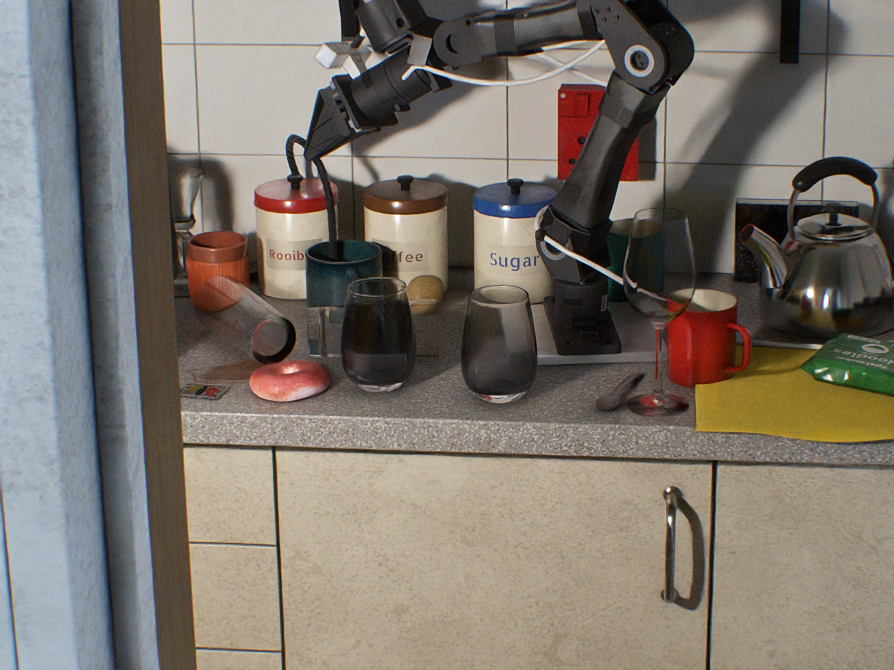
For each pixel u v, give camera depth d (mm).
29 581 892
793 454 2629
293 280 3035
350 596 2792
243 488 2756
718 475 2690
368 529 2759
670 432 2634
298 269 3030
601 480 2707
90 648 919
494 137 3099
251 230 3179
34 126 827
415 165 3124
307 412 2681
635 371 2795
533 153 3102
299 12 3066
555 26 2751
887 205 3077
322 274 2944
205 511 2772
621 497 2712
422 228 3006
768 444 2627
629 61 2705
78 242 886
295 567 2786
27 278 848
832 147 3058
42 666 905
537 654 2795
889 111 3033
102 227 890
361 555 2772
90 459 913
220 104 3121
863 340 2786
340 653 2821
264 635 2823
